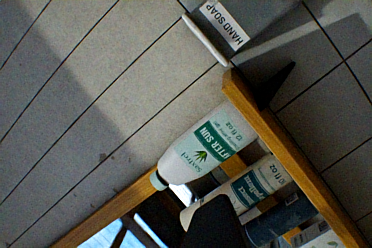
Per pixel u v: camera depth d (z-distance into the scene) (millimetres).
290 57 453
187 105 506
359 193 520
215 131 411
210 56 471
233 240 76
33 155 593
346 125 478
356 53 433
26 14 484
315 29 431
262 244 472
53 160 590
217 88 488
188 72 486
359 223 544
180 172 446
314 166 514
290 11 427
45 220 658
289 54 451
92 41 487
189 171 442
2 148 600
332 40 433
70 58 504
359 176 508
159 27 465
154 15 458
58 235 669
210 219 85
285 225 449
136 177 573
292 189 536
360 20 414
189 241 86
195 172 442
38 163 599
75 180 599
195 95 498
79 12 472
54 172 601
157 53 481
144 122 529
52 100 539
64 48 498
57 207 636
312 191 395
